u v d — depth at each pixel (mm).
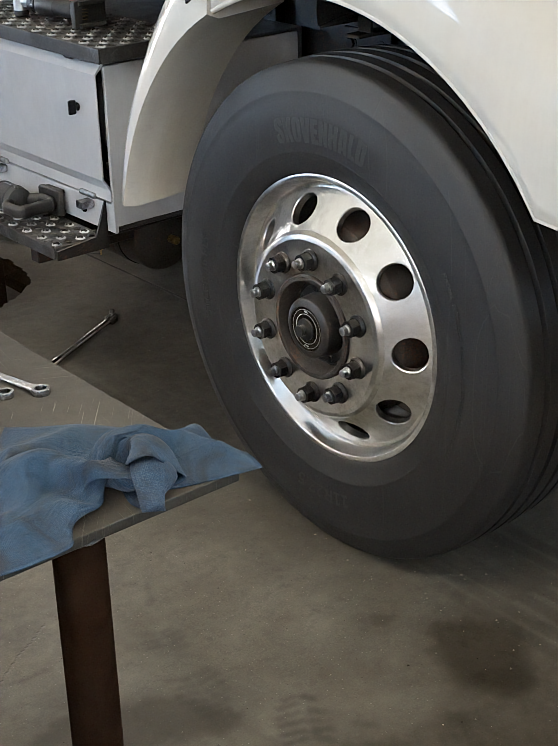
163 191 3163
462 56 2184
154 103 2942
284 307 2766
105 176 3382
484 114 2180
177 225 3747
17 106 3532
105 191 3350
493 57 2143
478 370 2402
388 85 2429
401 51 2585
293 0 3616
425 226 2399
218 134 2810
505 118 2150
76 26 3313
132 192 3104
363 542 2841
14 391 1757
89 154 3319
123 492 1507
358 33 2804
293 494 2979
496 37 2137
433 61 2233
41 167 3568
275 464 2991
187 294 3098
